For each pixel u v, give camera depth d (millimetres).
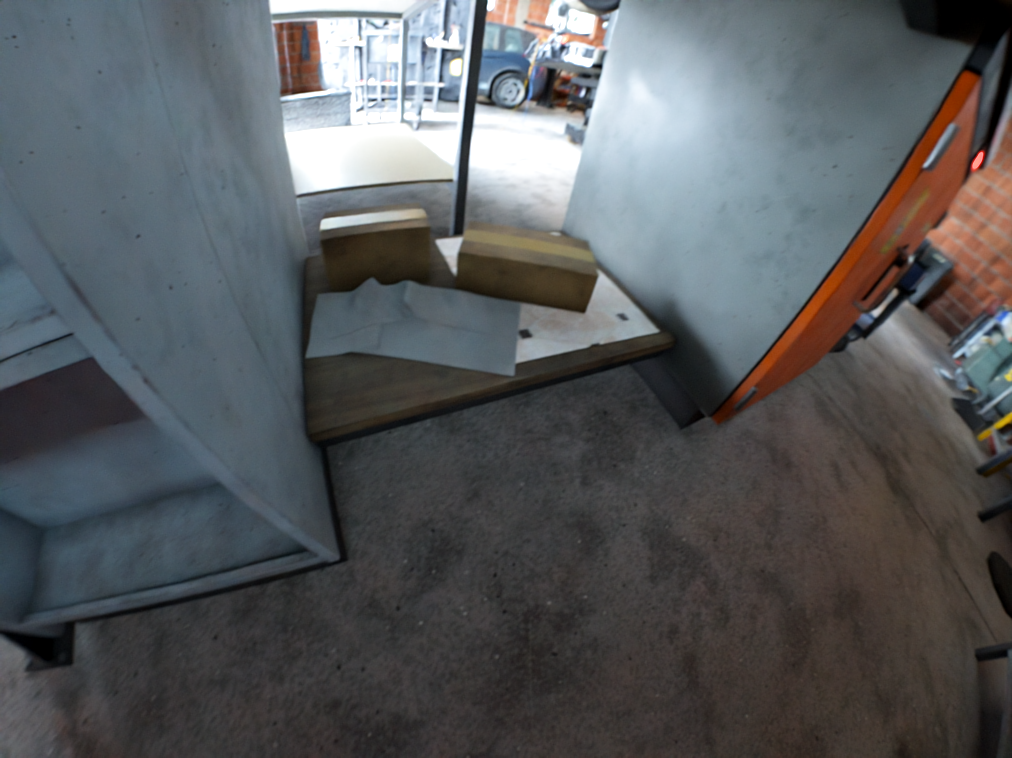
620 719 351
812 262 368
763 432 762
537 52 2093
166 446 281
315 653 348
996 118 170
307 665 335
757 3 263
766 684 382
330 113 2153
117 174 78
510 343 554
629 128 583
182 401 129
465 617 425
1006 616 417
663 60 444
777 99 317
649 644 427
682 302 620
